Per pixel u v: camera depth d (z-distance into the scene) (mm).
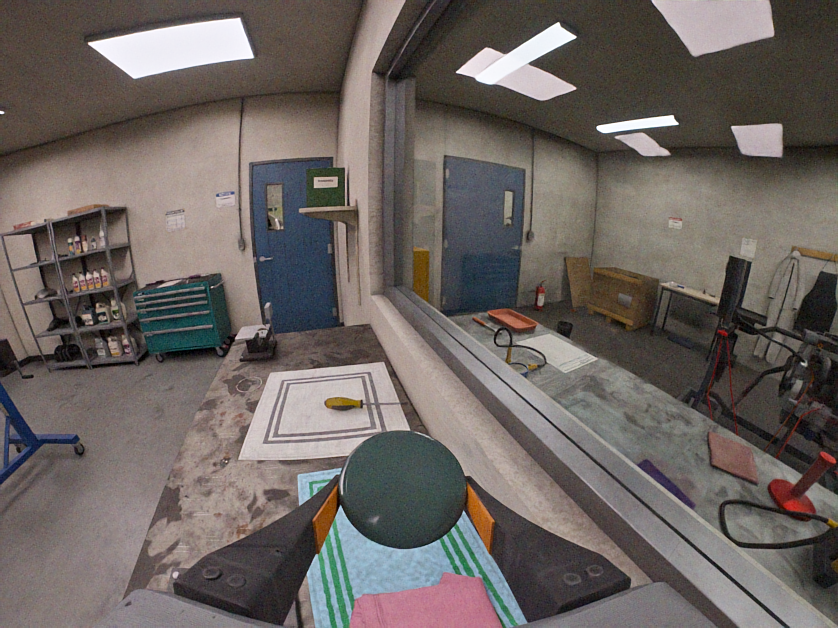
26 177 1039
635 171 3490
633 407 639
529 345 1065
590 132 3218
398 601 237
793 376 692
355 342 1080
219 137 2166
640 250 3747
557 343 1077
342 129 2136
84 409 1230
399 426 633
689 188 2655
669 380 2124
